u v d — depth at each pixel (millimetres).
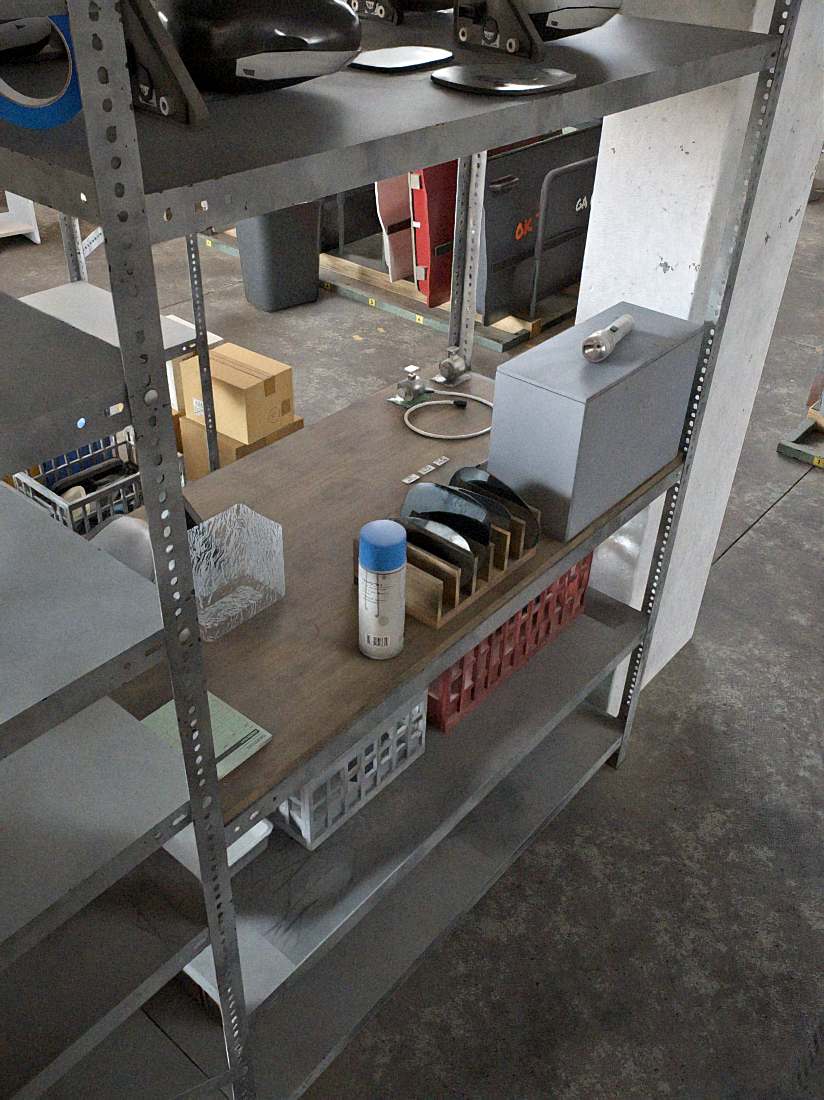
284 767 1223
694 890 2145
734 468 2491
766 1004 1938
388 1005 1909
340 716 1297
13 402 758
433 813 1718
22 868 1011
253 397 3079
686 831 2274
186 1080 1666
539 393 1537
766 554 3198
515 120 1052
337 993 1799
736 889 2151
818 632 2881
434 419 1987
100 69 699
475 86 1077
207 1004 1727
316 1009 1774
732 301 2009
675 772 2420
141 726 1174
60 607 961
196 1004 1774
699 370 1847
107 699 1209
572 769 2258
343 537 1635
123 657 915
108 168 700
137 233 740
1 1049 1096
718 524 2583
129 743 1152
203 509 1690
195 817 1106
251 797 1191
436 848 2067
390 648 1381
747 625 2897
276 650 1400
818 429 3900
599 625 2154
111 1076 1668
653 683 2679
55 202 815
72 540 1053
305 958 1487
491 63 1202
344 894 1579
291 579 1537
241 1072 1450
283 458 1840
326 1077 1794
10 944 955
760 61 1458
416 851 1653
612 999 1935
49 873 1007
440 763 1812
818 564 3162
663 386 1700
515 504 1570
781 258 2132
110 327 2865
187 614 957
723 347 2076
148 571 1420
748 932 2066
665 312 1899
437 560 1442
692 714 2586
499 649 1927
